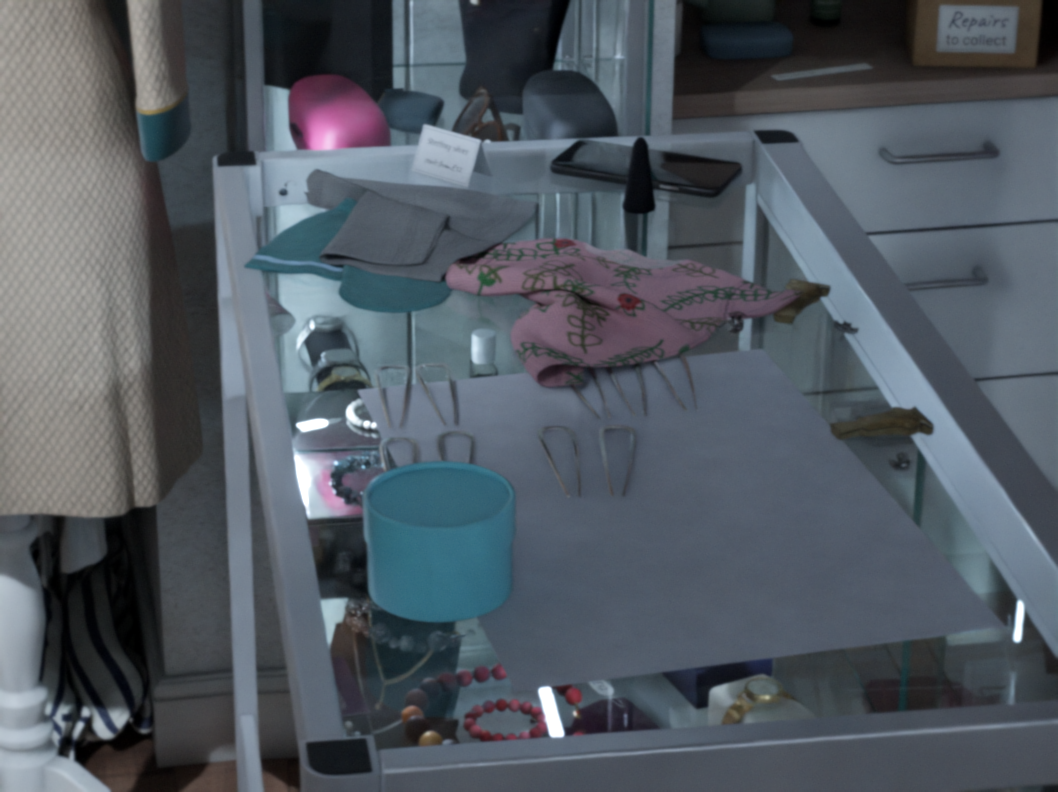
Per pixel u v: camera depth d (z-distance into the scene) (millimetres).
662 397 1891
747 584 1645
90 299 2431
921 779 1509
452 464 1648
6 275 2410
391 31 2681
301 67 2701
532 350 1928
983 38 3159
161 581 3041
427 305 2030
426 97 2633
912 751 1500
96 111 2392
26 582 2645
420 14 2835
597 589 1637
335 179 2200
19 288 2416
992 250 3247
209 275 2904
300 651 1565
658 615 1609
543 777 1470
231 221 2190
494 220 2191
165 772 3111
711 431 1841
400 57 2850
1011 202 3226
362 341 2973
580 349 1950
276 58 2711
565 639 1582
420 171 2299
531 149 2360
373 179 2348
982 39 3159
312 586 1636
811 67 3166
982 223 3230
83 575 3375
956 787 1514
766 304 2032
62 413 2461
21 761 2717
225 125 2840
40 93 2364
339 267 2094
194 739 3115
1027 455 1812
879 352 2032
